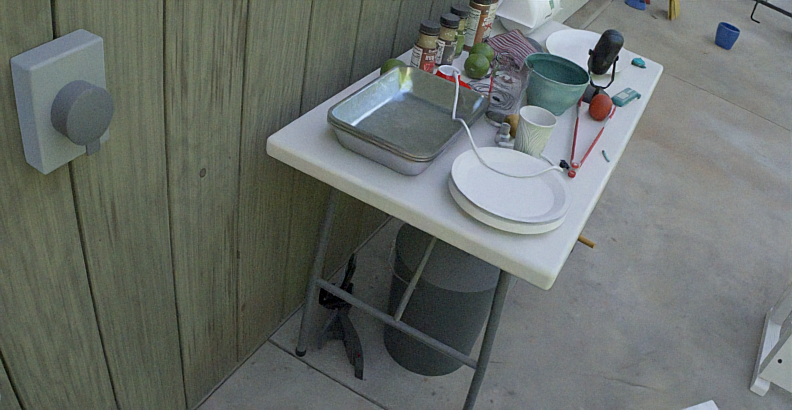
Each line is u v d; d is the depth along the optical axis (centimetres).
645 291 225.8
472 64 159.7
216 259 140.6
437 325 167.6
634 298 221.9
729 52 463.8
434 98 146.4
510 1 187.4
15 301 90.2
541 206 120.2
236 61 116.4
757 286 239.0
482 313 169.0
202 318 145.7
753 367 203.2
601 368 194.1
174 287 131.5
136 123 99.9
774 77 444.2
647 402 185.7
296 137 129.6
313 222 178.0
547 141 145.2
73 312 104.1
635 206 267.6
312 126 133.7
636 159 299.3
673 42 449.3
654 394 188.5
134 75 94.7
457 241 116.9
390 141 131.0
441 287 158.1
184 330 140.6
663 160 303.8
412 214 119.0
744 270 245.8
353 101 132.4
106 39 86.2
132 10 88.1
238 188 137.8
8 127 76.9
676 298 225.5
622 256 239.5
